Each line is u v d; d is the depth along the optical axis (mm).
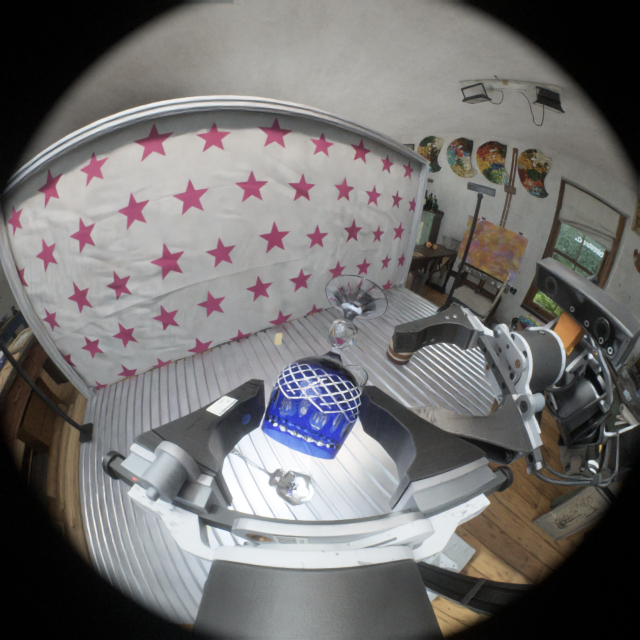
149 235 291
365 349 604
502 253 1468
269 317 644
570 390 73
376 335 675
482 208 1767
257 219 444
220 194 349
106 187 157
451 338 154
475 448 53
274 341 609
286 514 217
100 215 177
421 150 2067
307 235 561
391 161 554
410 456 63
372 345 621
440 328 152
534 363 77
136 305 339
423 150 2042
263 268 535
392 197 661
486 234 1569
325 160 440
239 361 526
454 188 1986
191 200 317
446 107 1005
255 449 325
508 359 98
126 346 353
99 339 283
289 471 286
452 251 2239
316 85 1094
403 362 542
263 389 114
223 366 502
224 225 399
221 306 513
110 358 325
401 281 1010
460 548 168
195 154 257
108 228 208
